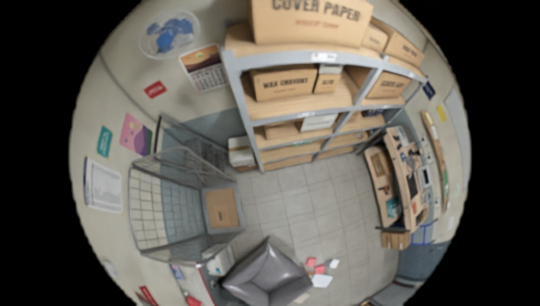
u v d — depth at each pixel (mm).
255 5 280
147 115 1032
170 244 900
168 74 767
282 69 681
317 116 1070
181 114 1224
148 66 610
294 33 415
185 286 730
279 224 1900
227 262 1451
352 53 448
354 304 1185
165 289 525
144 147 966
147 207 847
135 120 848
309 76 730
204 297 703
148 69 632
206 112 1318
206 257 1291
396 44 396
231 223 1770
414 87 1041
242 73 982
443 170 693
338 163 2176
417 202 1037
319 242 1780
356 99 818
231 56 411
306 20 355
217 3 411
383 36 385
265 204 2002
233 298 1223
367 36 415
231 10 488
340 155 2220
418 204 1025
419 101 1039
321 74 723
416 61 462
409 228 990
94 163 346
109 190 466
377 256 1568
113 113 554
